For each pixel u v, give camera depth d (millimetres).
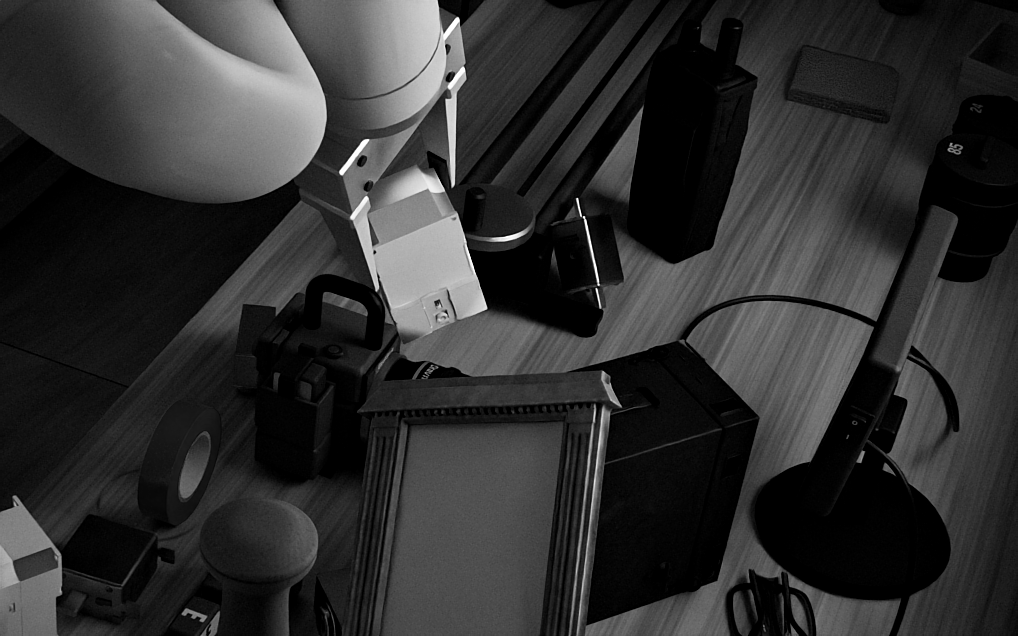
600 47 1758
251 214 3067
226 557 781
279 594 802
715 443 1148
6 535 1045
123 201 3048
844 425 1126
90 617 1140
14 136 2786
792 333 1454
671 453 1131
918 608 1240
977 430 1392
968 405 1414
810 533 1266
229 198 826
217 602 1102
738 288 1491
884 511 1292
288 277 1425
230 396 1312
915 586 1247
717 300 1475
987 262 1536
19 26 718
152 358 2758
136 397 1299
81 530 1153
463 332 1402
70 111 739
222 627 817
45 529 1191
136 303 2852
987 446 1379
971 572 1273
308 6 843
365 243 1038
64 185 3061
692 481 1158
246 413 1301
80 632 1130
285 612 815
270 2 833
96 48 726
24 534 1047
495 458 1091
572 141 1626
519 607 1055
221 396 1311
